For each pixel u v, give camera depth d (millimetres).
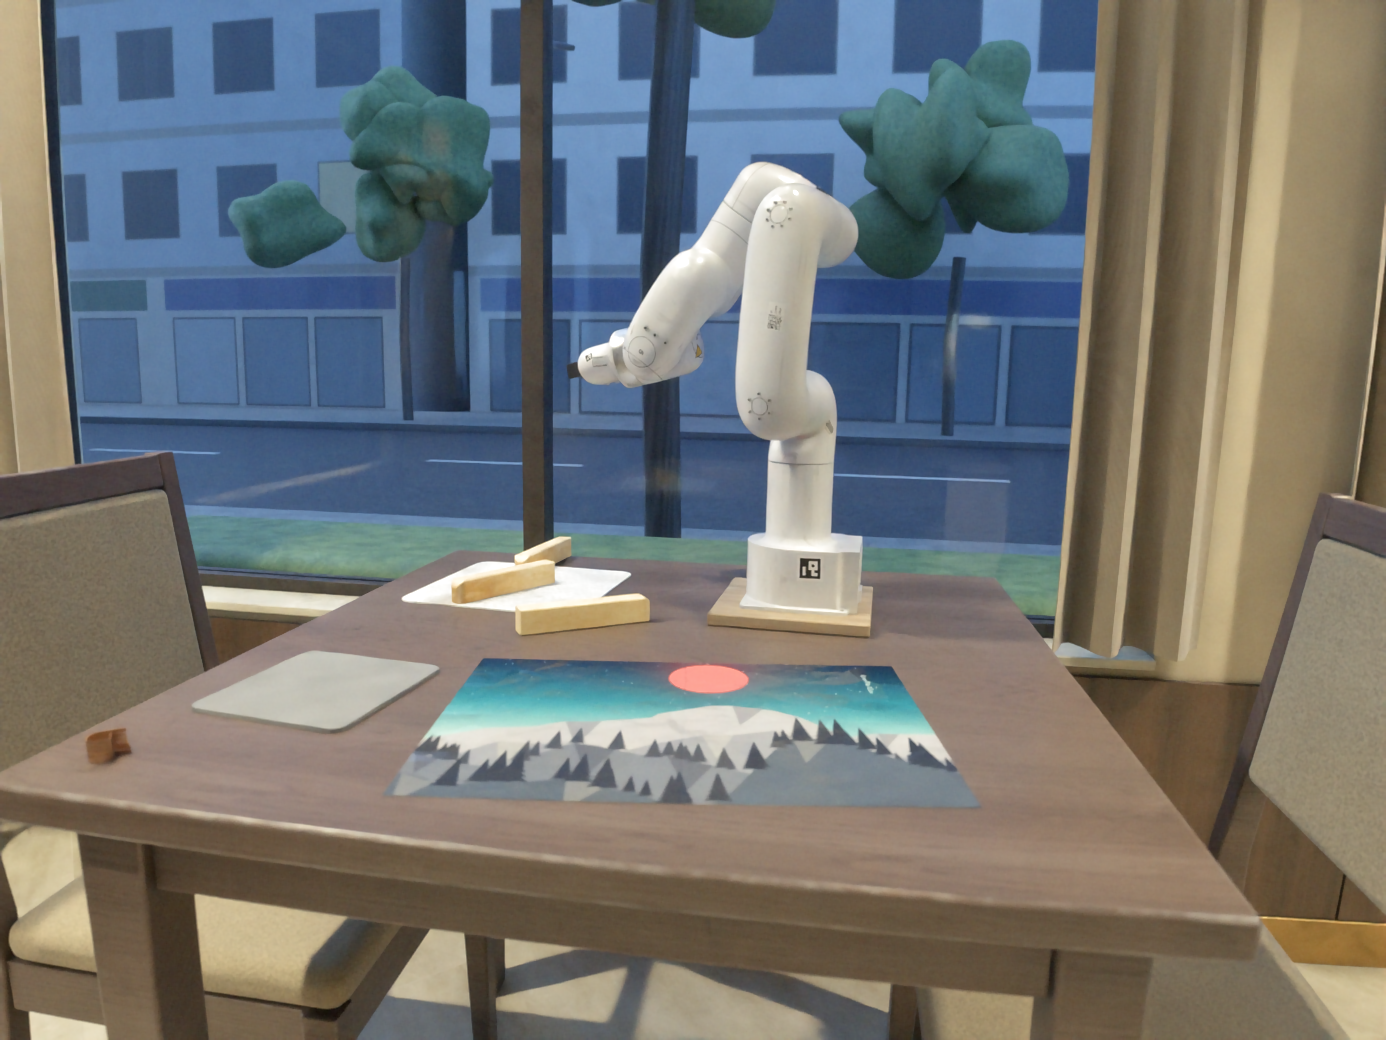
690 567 1330
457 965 1524
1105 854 545
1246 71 1311
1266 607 1462
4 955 890
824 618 1015
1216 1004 806
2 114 1586
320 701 763
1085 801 615
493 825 571
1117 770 664
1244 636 1475
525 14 1583
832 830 573
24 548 974
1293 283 1377
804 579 1030
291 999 843
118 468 1137
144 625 1145
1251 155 1358
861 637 995
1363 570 901
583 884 534
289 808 584
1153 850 549
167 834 578
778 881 516
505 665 879
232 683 810
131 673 1113
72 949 871
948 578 1288
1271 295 1385
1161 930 484
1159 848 551
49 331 1692
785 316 915
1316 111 1332
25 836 1873
